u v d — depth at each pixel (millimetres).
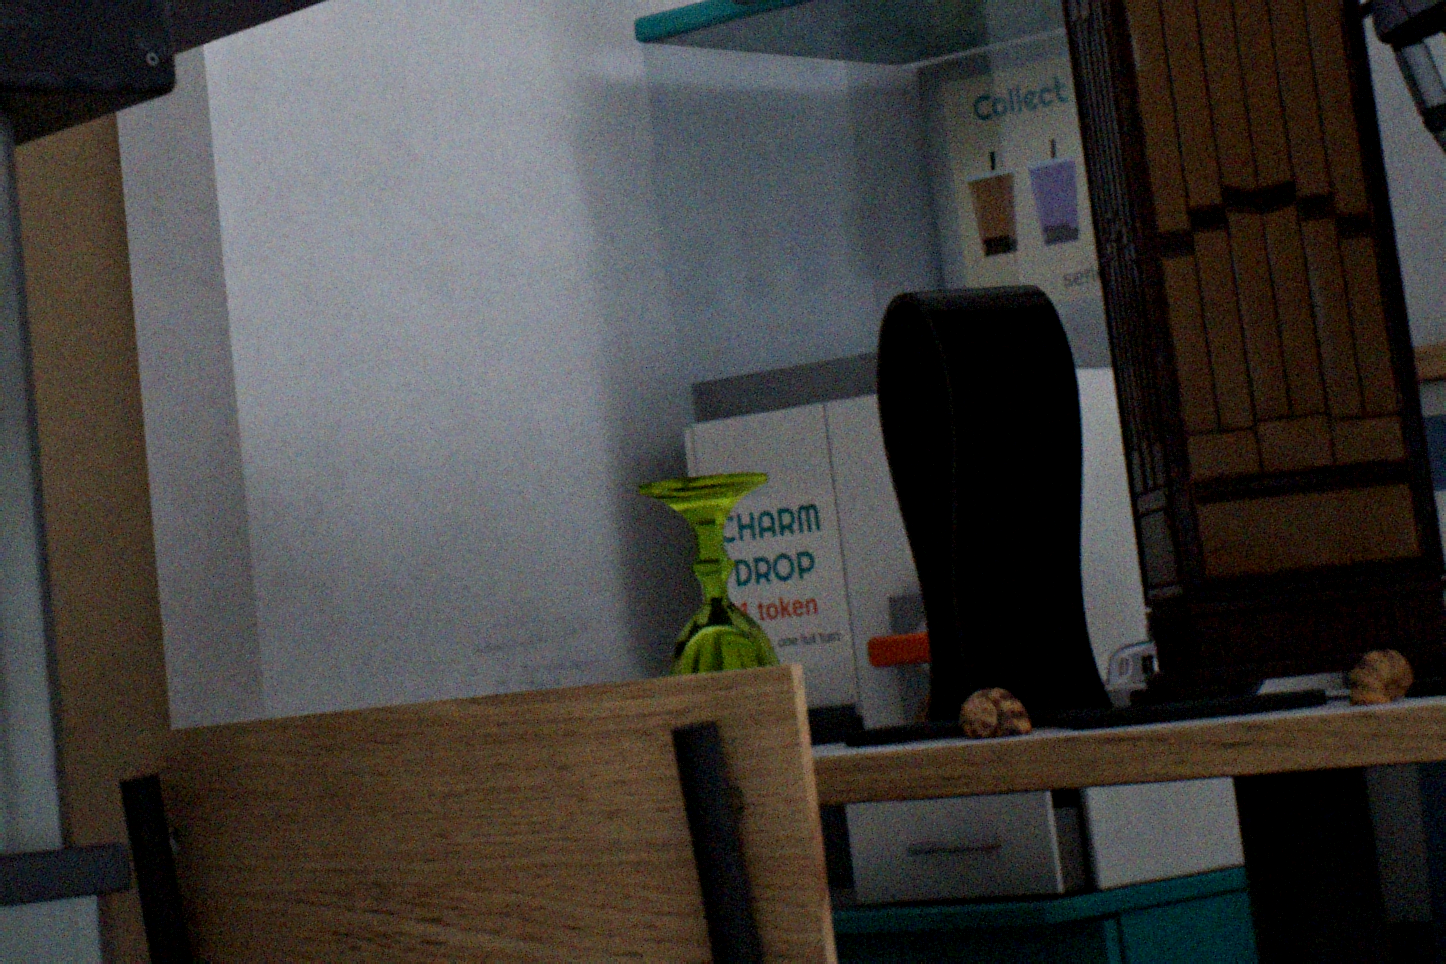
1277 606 2101
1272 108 2152
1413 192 2986
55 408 2962
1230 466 2117
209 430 2791
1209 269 2137
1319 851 2096
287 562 2777
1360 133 2146
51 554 2954
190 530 2799
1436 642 2099
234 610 2761
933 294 2289
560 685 2957
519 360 2999
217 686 2768
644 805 1553
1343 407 2120
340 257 2879
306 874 1683
